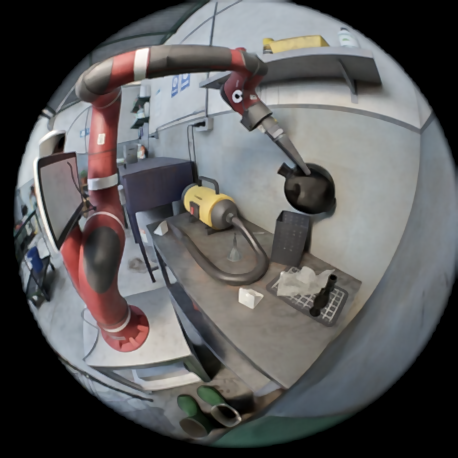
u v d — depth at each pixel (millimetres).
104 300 277
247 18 411
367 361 140
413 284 147
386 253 437
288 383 249
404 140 281
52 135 123
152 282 1330
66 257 221
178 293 1085
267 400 529
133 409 303
